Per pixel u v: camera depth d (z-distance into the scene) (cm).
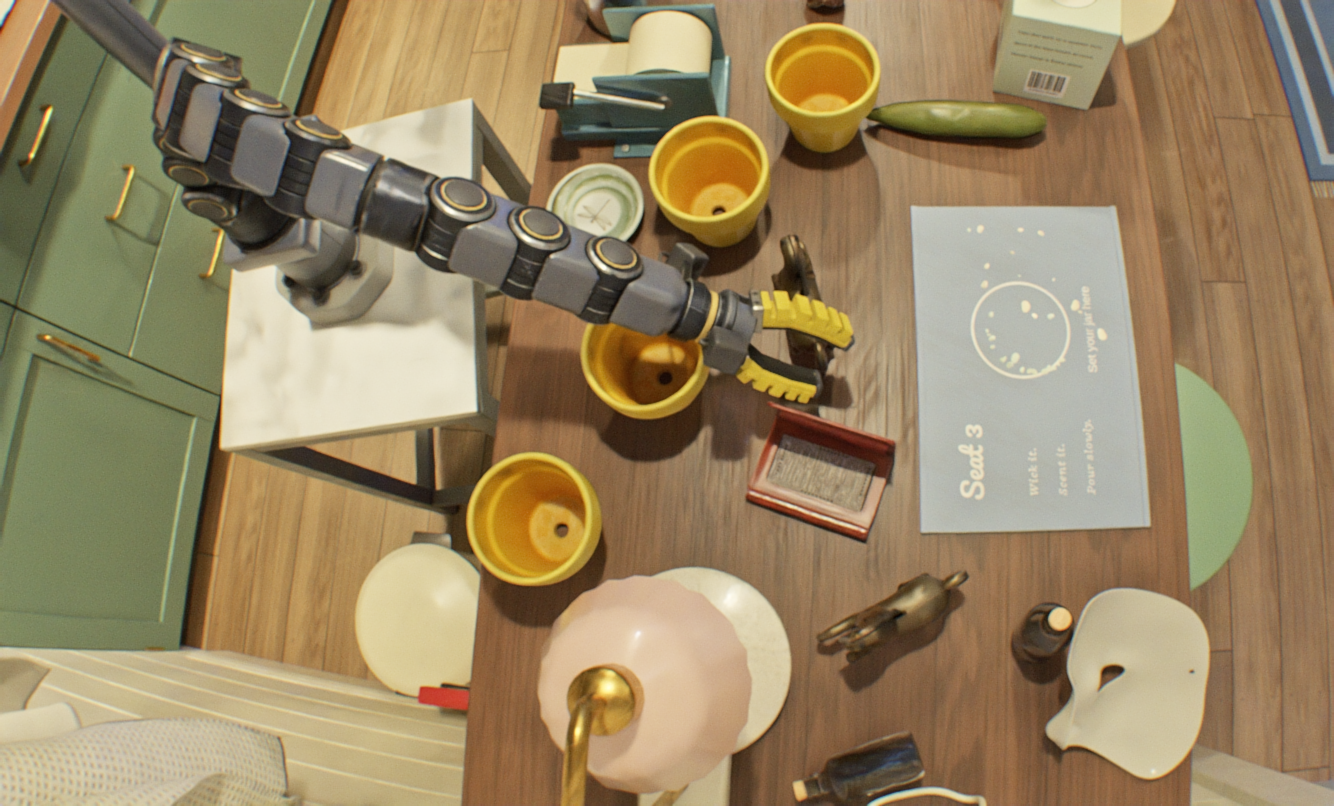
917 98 82.5
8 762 39.3
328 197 51.8
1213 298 163.1
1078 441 68.6
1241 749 131.6
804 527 69.4
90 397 134.2
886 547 67.9
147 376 148.8
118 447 140.9
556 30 207.7
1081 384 70.3
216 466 176.9
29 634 114.0
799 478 70.0
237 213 81.8
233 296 107.3
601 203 81.5
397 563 126.7
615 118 81.2
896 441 71.0
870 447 70.5
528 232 55.2
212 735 58.8
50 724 62.0
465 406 97.5
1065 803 58.5
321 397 100.2
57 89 123.1
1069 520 66.4
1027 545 66.4
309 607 162.9
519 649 68.3
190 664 139.0
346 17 220.5
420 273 104.6
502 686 67.3
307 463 114.7
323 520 169.4
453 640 120.8
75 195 129.3
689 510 71.0
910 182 79.3
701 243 79.7
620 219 80.6
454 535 165.2
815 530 69.2
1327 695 132.1
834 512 68.2
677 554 69.8
